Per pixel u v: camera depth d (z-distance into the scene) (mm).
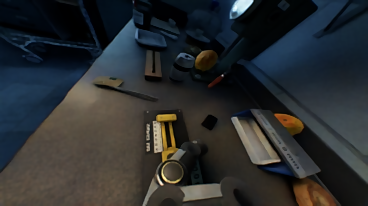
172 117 185
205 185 55
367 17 212
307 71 284
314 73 272
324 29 257
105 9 1138
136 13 453
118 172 133
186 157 98
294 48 316
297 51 308
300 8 206
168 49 463
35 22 1193
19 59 1022
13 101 777
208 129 230
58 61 1163
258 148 238
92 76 222
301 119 283
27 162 114
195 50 497
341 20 237
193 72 359
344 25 237
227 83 393
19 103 781
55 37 1417
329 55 252
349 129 217
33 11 1099
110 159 139
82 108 171
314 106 266
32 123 728
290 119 234
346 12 236
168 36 557
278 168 181
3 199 94
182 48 535
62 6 1355
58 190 108
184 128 194
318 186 195
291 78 315
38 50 1137
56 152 126
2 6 1040
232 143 226
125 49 341
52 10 1231
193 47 497
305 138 264
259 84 388
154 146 155
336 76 239
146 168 134
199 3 735
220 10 705
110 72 248
